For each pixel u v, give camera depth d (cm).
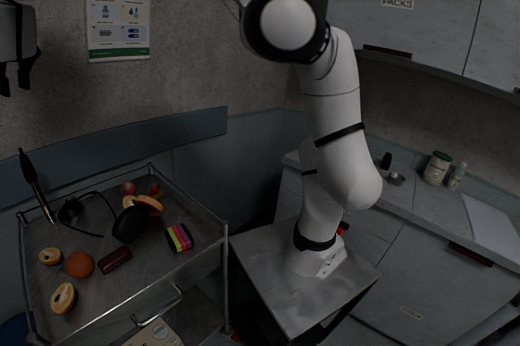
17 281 47.8
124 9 49.7
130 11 51.5
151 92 71.5
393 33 66.0
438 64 60.3
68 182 56.4
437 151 90.9
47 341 22.1
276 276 58.3
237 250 65.3
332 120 35.9
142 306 39.8
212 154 111.5
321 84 32.7
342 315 75.1
